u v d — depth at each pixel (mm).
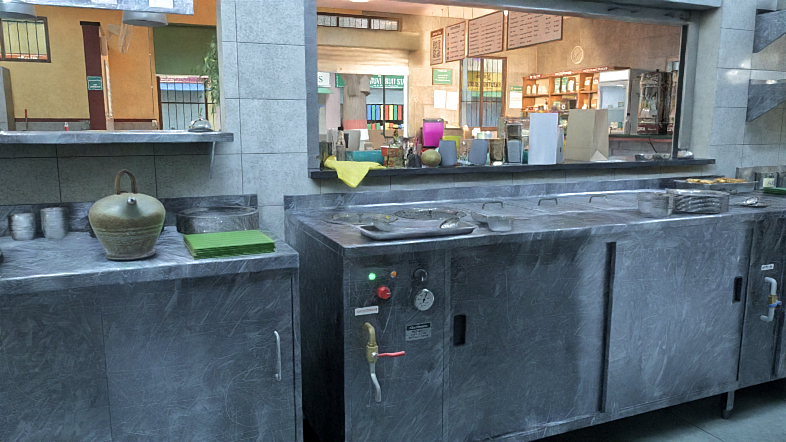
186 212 2023
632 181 2940
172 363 1603
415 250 1701
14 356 1470
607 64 9327
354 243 1664
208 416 1665
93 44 6147
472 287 1854
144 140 1874
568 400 2086
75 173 1994
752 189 2944
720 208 2190
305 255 2019
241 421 1705
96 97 6232
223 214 2007
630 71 8097
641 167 2984
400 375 1771
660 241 2113
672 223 2088
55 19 7901
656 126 4365
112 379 1548
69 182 1991
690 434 2346
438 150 2556
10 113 7653
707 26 3125
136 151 2058
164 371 1598
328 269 1774
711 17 3100
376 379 1667
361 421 1743
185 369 1619
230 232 1835
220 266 1588
